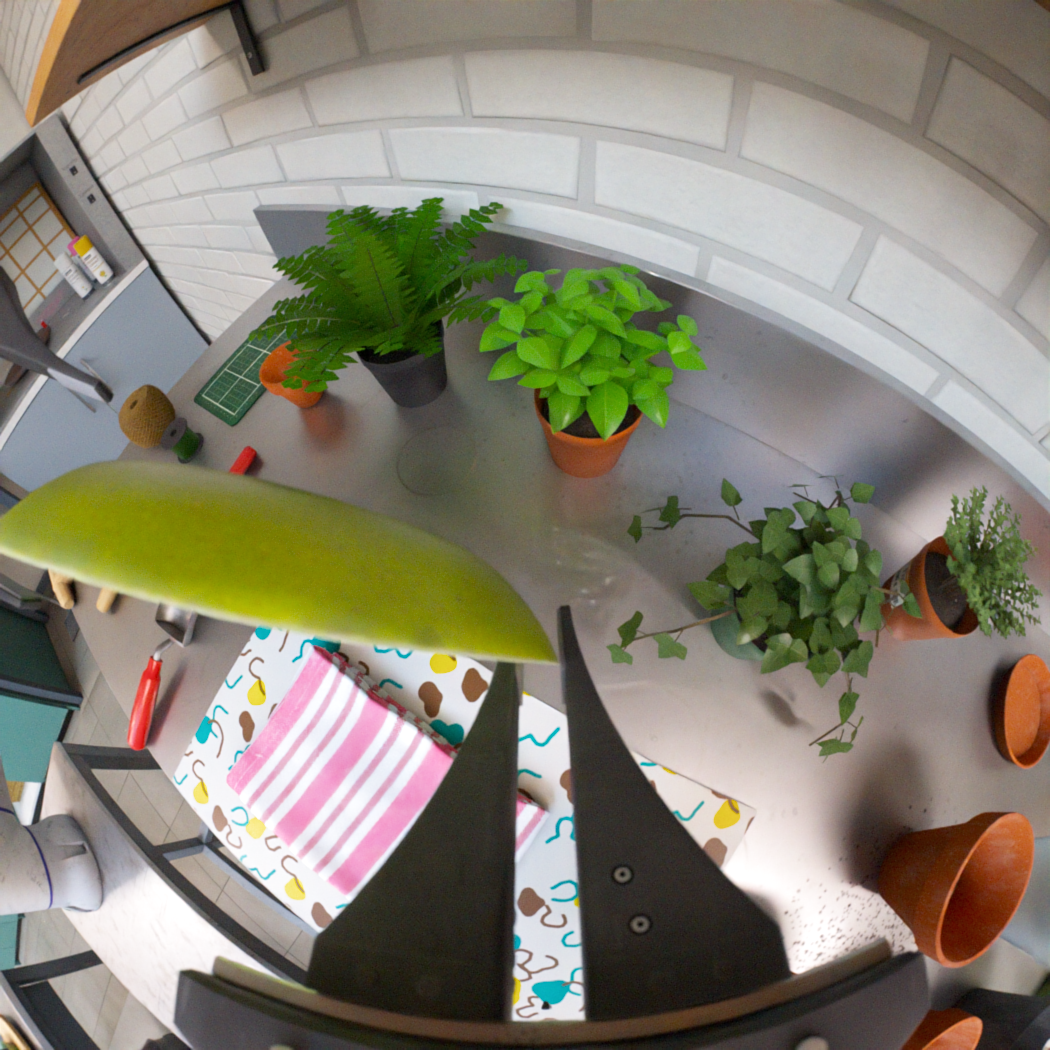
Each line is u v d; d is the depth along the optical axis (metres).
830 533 0.240
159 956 0.289
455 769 0.095
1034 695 0.248
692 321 0.248
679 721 0.309
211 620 0.365
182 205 0.570
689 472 0.395
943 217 0.147
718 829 0.267
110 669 0.344
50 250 0.717
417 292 0.362
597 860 0.071
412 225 0.363
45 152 0.358
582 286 0.246
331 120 0.311
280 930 0.838
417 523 0.392
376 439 0.434
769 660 0.215
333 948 0.052
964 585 0.209
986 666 0.282
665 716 0.312
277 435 0.450
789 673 0.314
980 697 0.271
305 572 0.064
